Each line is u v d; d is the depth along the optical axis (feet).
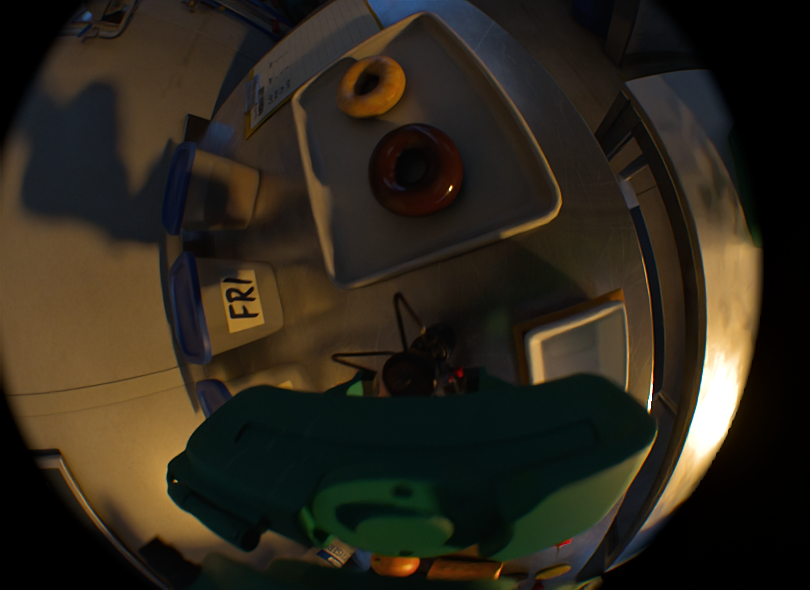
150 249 1.066
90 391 0.466
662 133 0.272
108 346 0.671
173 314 0.885
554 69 2.351
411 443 0.232
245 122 1.285
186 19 1.326
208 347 0.689
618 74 1.633
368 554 0.939
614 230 0.445
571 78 2.224
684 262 0.330
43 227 0.354
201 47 1.607
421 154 0.654
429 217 0.724
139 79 0.949
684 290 0.340
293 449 0.234
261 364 1.218
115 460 0.394
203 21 1.606
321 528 0.168
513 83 0.555
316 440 0.252
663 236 1.699
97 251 0.728
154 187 1.147
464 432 0.234
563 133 0.500
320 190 0.901
